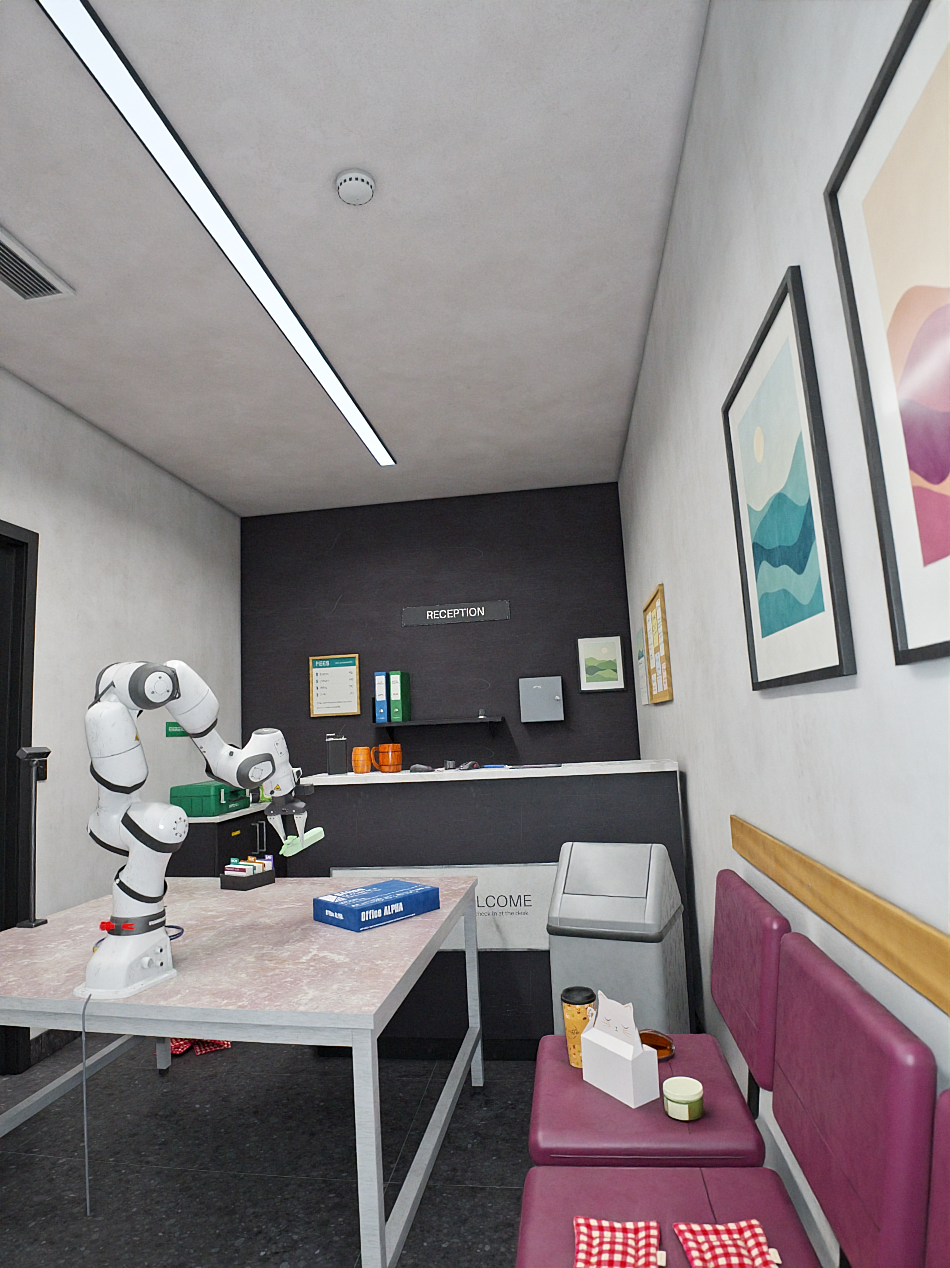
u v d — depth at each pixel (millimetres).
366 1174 1282
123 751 1545
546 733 4420
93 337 2612
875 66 789
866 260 857
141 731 3584
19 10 1372
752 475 1453
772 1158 1612
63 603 3068
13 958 1708
